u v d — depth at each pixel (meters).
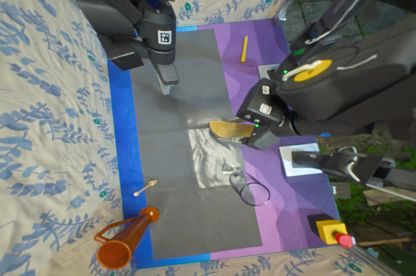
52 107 0.260
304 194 0.400
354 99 0.082
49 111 0.253
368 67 0.062
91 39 0.404
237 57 0.459
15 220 0.185
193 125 0.427
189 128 0.422
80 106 0.322
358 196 1.055
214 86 0.444
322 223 0.350
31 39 0.247
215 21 0.468
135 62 0.202
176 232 0.387
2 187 0.180
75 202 0.269
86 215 0.286
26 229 0.194
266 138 0.182
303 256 0.360
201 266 0.364
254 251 0.381
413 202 1.068
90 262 0.275
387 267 0.292
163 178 0.406
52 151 0.246
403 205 1.062
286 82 0.110
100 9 0.132
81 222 0.273
